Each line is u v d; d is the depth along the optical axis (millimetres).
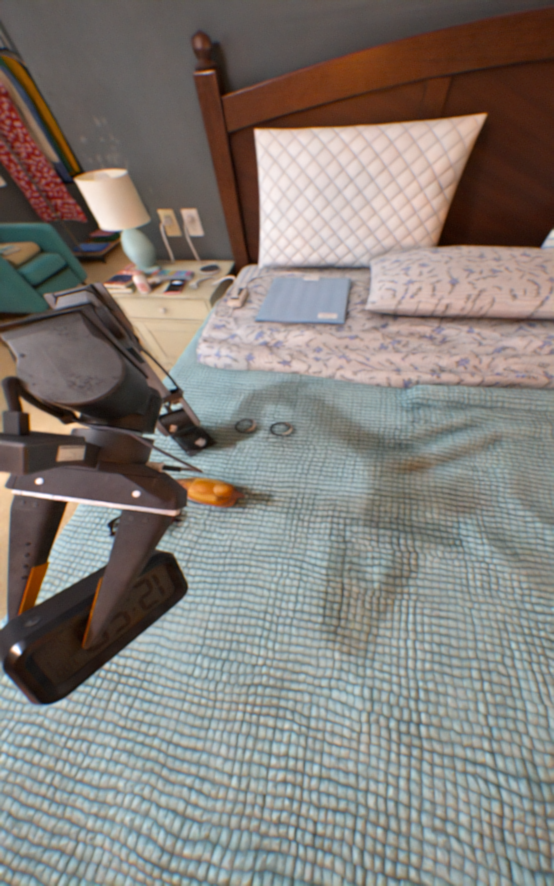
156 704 425
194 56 834
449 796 356
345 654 445
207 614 489
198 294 1222
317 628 467
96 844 352
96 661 222
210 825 354
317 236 1029
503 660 429
